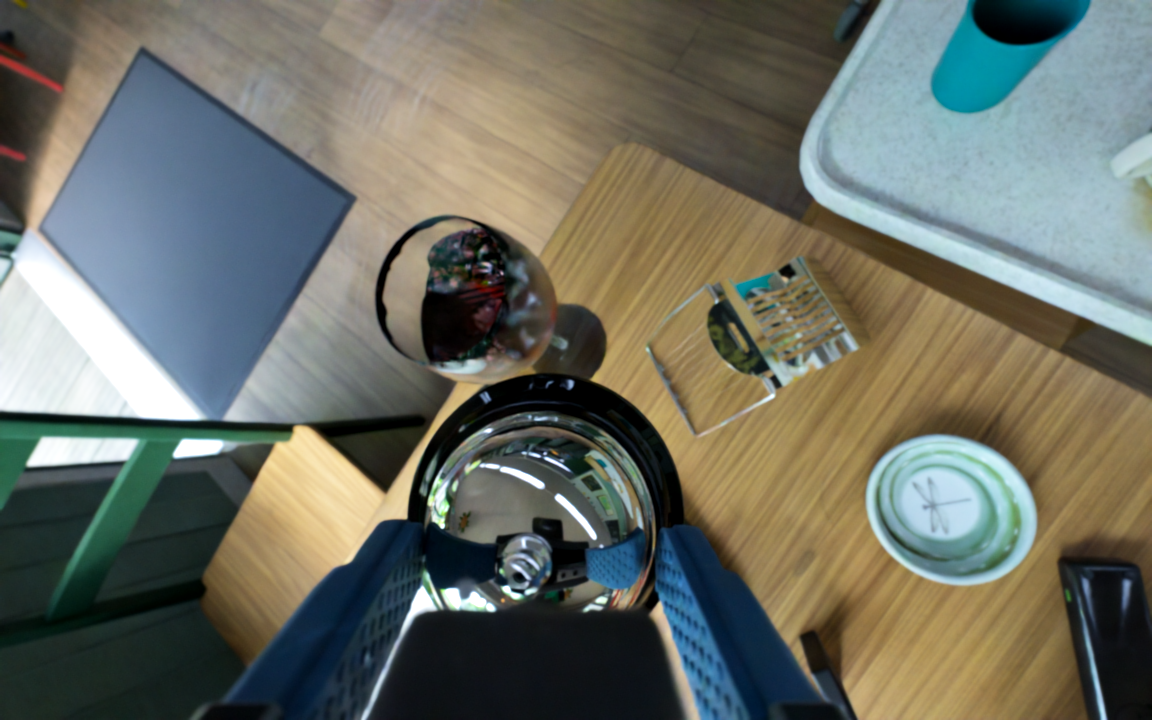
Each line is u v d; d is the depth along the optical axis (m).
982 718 0.320
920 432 0.351
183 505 1.268
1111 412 0.320
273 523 0.880
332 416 1.433
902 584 0.342
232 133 1.717
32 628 0.697
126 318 1.757
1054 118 0.354
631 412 0.145
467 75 1.448
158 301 1.721
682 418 0.402
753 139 1.168
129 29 1.994
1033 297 0.698
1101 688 0.292
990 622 0.325
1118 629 0.293
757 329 0.318
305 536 0.856
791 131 1.143
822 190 0.385
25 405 1.874
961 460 0.332
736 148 1.177
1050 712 0.310
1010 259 0.340
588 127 1.305
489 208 1.364
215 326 1.618
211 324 1.625
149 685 0.876
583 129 1.308
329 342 1.472
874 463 0.357
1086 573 0.300
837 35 1.098
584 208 0.453
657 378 0.412
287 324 1.532
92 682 0.831
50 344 1.877
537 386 0.145
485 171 1.385
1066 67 0.356
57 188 1.999
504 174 1.364
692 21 1.255
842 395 0.369
